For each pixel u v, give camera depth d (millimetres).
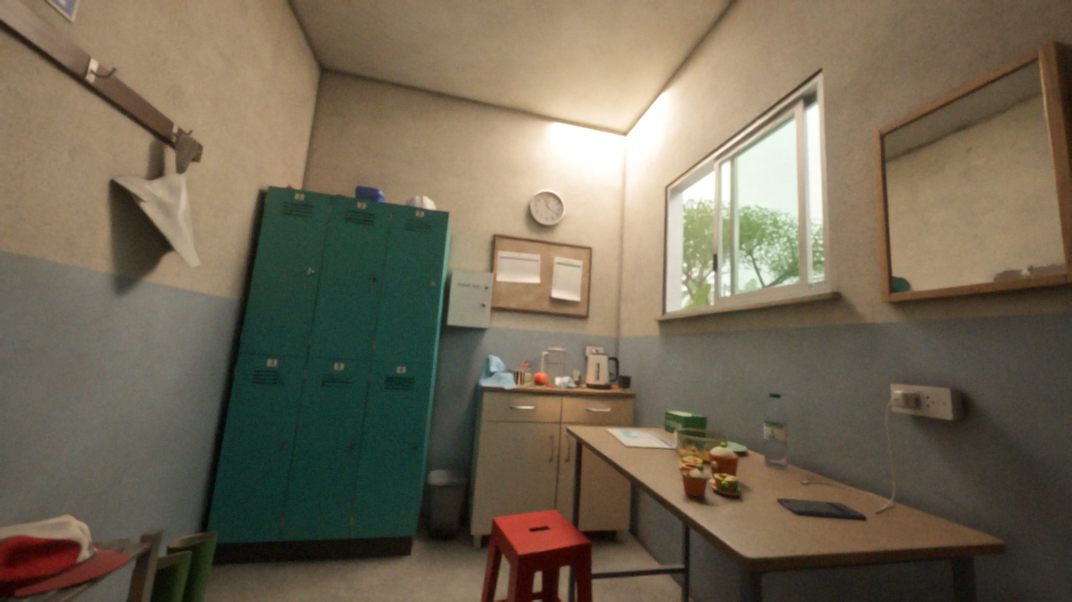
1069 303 715
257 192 1851
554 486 2060
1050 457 719
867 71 1133
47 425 988
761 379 1409
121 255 1152
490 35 2091
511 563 1143
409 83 2523
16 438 920
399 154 2489
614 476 2143
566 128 2795
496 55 2230
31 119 885
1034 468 737
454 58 2276
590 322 2656
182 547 1181
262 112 1825
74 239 1009
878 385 1021
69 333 1021
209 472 1693
